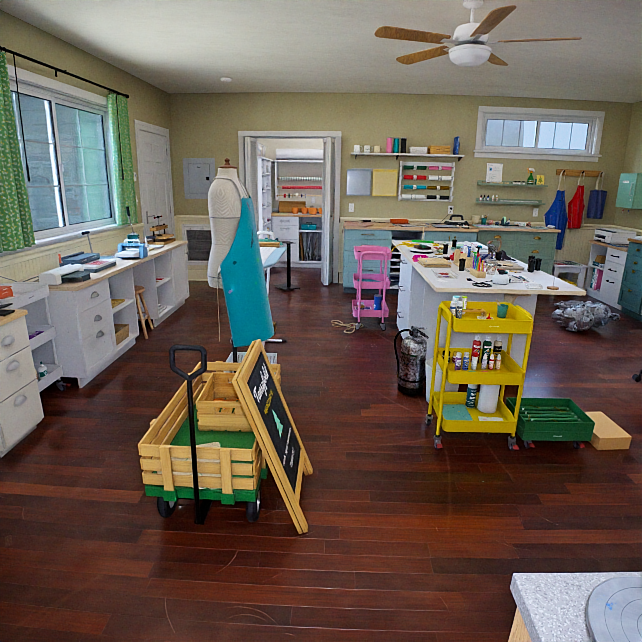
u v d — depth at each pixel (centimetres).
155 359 376.9
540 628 56.0
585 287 618.4
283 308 531.8
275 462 181.1
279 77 507.1
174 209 639.1
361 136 606.8
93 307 325.0
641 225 564.3
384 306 449.3
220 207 241.4
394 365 371.4
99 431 266.9
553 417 259.9
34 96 333.8
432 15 304.9
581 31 320.1
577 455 247.9
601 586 53.8
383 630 148.4
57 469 229.9
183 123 610.6
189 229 652.3
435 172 616.5
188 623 149.6
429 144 606.1
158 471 189.3
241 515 201.9
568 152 604.3
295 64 448.4
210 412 220.9
